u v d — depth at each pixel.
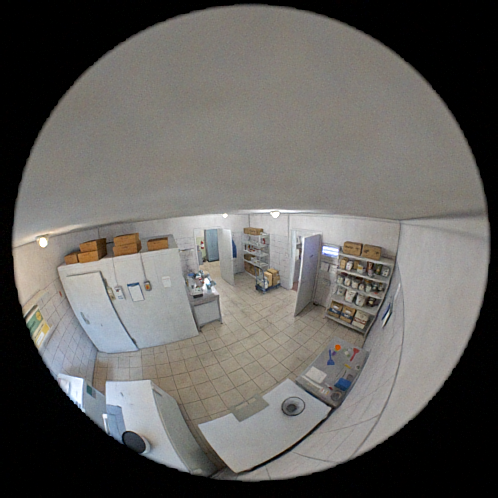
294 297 3.848
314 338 2.204
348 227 2.522
